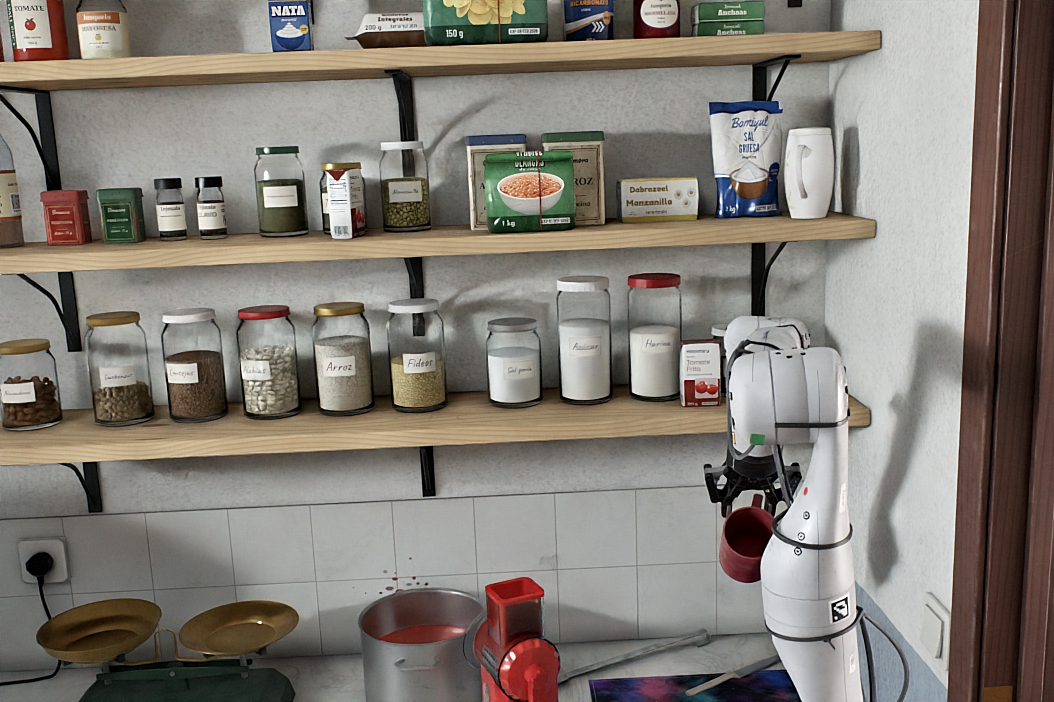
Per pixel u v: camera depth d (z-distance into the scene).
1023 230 1.198
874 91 1.594
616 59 1.548
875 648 1.699
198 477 1.907
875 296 1.628
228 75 1.566
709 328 1.885
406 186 1.687
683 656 1.921
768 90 1.805
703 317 1.880
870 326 1.656
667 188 1.712
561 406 1.755
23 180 1.791
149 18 1.746
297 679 1.892
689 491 1.937
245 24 1.753
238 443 1.640
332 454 1.907
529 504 1.931
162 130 1.783
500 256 1.846
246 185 1.806
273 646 1.969
